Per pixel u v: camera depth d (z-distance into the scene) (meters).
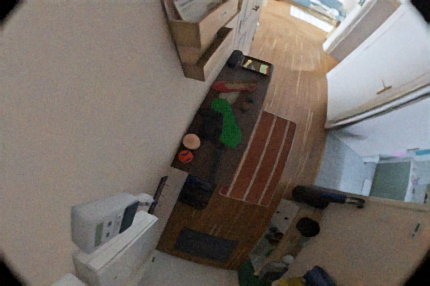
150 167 0.458
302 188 1.298
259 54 1.774
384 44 0.412
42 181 0.086
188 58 0.338
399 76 0.371
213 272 1.123
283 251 0.899
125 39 0.136
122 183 0.308
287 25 2.003
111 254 0.188
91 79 0.126
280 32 1.924
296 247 0.902
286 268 0.736
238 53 0.728
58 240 0.091
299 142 1.538
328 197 1.000
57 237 0.092
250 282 0.783
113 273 0.160
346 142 1.479
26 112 0.053
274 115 1.591
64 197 0.127
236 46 0.860
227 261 1.266
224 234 1.349
